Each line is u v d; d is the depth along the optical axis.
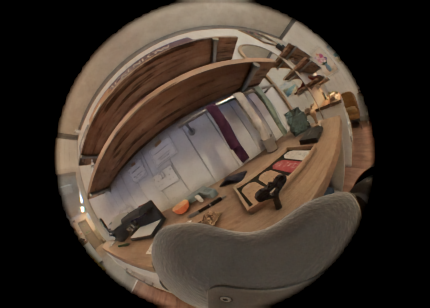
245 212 0.151
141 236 0.173
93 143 0.257
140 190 0.419
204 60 0.378
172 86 0.206
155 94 0.199
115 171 0.350
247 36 0.448
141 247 0.127
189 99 0.320
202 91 0.313
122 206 0.404
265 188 0.107
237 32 0.437
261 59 0.220
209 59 0.383
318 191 0.074
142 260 0.072
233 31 0.433
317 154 0.126
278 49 0.460
